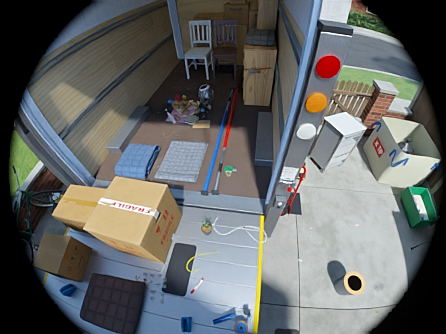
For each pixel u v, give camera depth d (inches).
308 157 130.79
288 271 86.65
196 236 64.52
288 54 61.34
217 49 130.59
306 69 28.19
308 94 28.24
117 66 89.08
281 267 87.99
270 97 119.17
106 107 86.32
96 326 46.42
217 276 56.33
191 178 78.00
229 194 74.69
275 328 72.05
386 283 78.48
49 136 56.66
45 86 53.94
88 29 66.26
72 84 65.46
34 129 51.19
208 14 137.88
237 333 44.90
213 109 112.55
